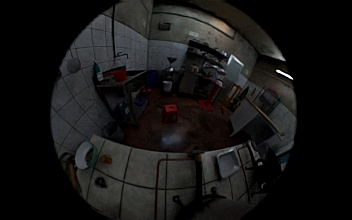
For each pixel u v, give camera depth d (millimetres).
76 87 180
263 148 320
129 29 428
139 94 1698
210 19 562
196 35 1029
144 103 1251
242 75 1634
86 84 278
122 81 468
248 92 1745
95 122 463
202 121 1391
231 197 116
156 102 1563
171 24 822
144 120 1132
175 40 1194
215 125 1379
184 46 1322
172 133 1060
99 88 433
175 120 1273
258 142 840
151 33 990
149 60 1622
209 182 203
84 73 218
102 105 561
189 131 1146
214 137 1130
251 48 733
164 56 1562
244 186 138
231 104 2758
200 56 1453
